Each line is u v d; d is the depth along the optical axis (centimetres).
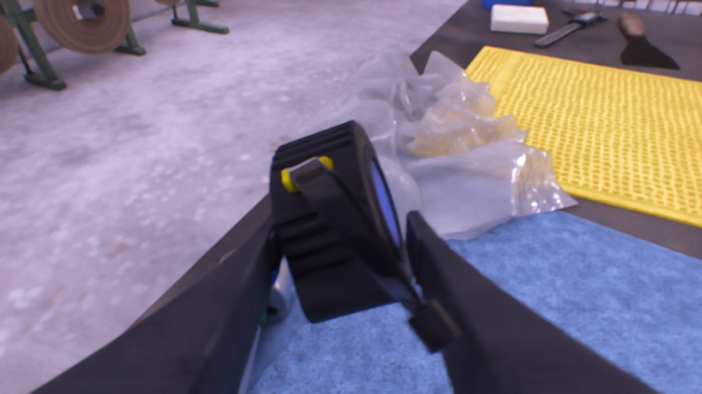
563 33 66.6
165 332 7.3
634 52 61.2
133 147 195.2
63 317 124.1
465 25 72.2
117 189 171.0
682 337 25.5
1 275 136.6
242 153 190.7
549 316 26.7
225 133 204.3
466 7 80.4
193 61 274.7
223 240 32.7
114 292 131.0
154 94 237.7
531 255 30.7
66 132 206.0
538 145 42.3
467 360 7.5
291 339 25.6
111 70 264.2
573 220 33.6
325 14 351.5
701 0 81.8
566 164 39.7
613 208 35.3
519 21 67.4
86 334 119.6
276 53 284.6
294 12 356.4
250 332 9.6
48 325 122.0
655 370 23.9
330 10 360.2
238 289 8.9
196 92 239.3
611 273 29.4
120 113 220.7
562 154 41.0
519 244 31.6
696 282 28.7
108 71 263.0
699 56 60.8
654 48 62.0
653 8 358.6
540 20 67.2
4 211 160.9
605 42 65.4
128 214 159.1
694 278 29.0
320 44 297.2
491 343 7.0
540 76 55.1
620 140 42.9
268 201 36.3
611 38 66.8
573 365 6.5
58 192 169.7
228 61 274.3
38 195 168.3
